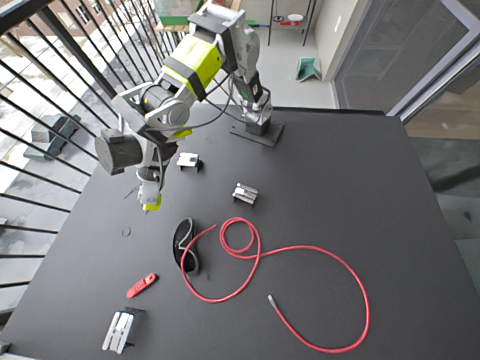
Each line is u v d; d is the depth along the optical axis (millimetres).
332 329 374
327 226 474
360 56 1385
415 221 470
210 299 405
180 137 319
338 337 367
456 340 357
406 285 404
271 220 489
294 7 2284
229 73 305
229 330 381
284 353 359
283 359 355
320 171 554
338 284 411
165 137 271
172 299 412
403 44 961
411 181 524
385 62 1092
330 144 602
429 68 797
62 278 444
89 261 460
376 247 444
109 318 400
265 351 362
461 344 354
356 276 412
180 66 264
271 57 2222
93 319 401
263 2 2277
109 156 243
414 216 476
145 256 459
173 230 488
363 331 368
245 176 558
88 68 886
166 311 402
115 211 522
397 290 400
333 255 435
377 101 1133
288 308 394
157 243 473
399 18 1008
